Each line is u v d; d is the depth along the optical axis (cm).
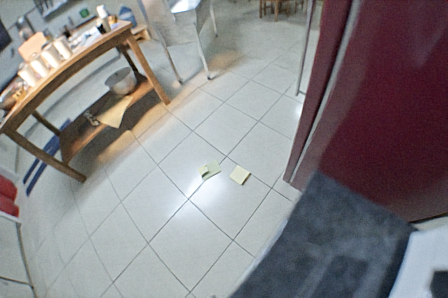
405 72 23.4
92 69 200.8
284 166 112.7
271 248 17.1
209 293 66.7
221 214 94.4
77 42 88.7
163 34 127.6
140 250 78.4
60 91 167.8
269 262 16.1
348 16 24.3
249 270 15.7
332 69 33.8
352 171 52.0
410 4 16.3
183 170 112.8
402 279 11.3
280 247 17.1
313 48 212.3
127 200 97.9
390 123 31.8
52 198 91.1
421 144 29.0
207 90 164.8
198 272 73.6
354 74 30.5
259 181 106.9
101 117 116.6
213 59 202.2
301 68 42.6
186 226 89.6
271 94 157.1
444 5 13.0
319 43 30.9
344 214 18.8
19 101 48.9
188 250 81.0
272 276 15.1
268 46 217.2
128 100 127.6
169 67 198.7
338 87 35.1
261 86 164.7
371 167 44.7
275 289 14.2
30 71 50.8
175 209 95.9
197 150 122.7
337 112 40.1
